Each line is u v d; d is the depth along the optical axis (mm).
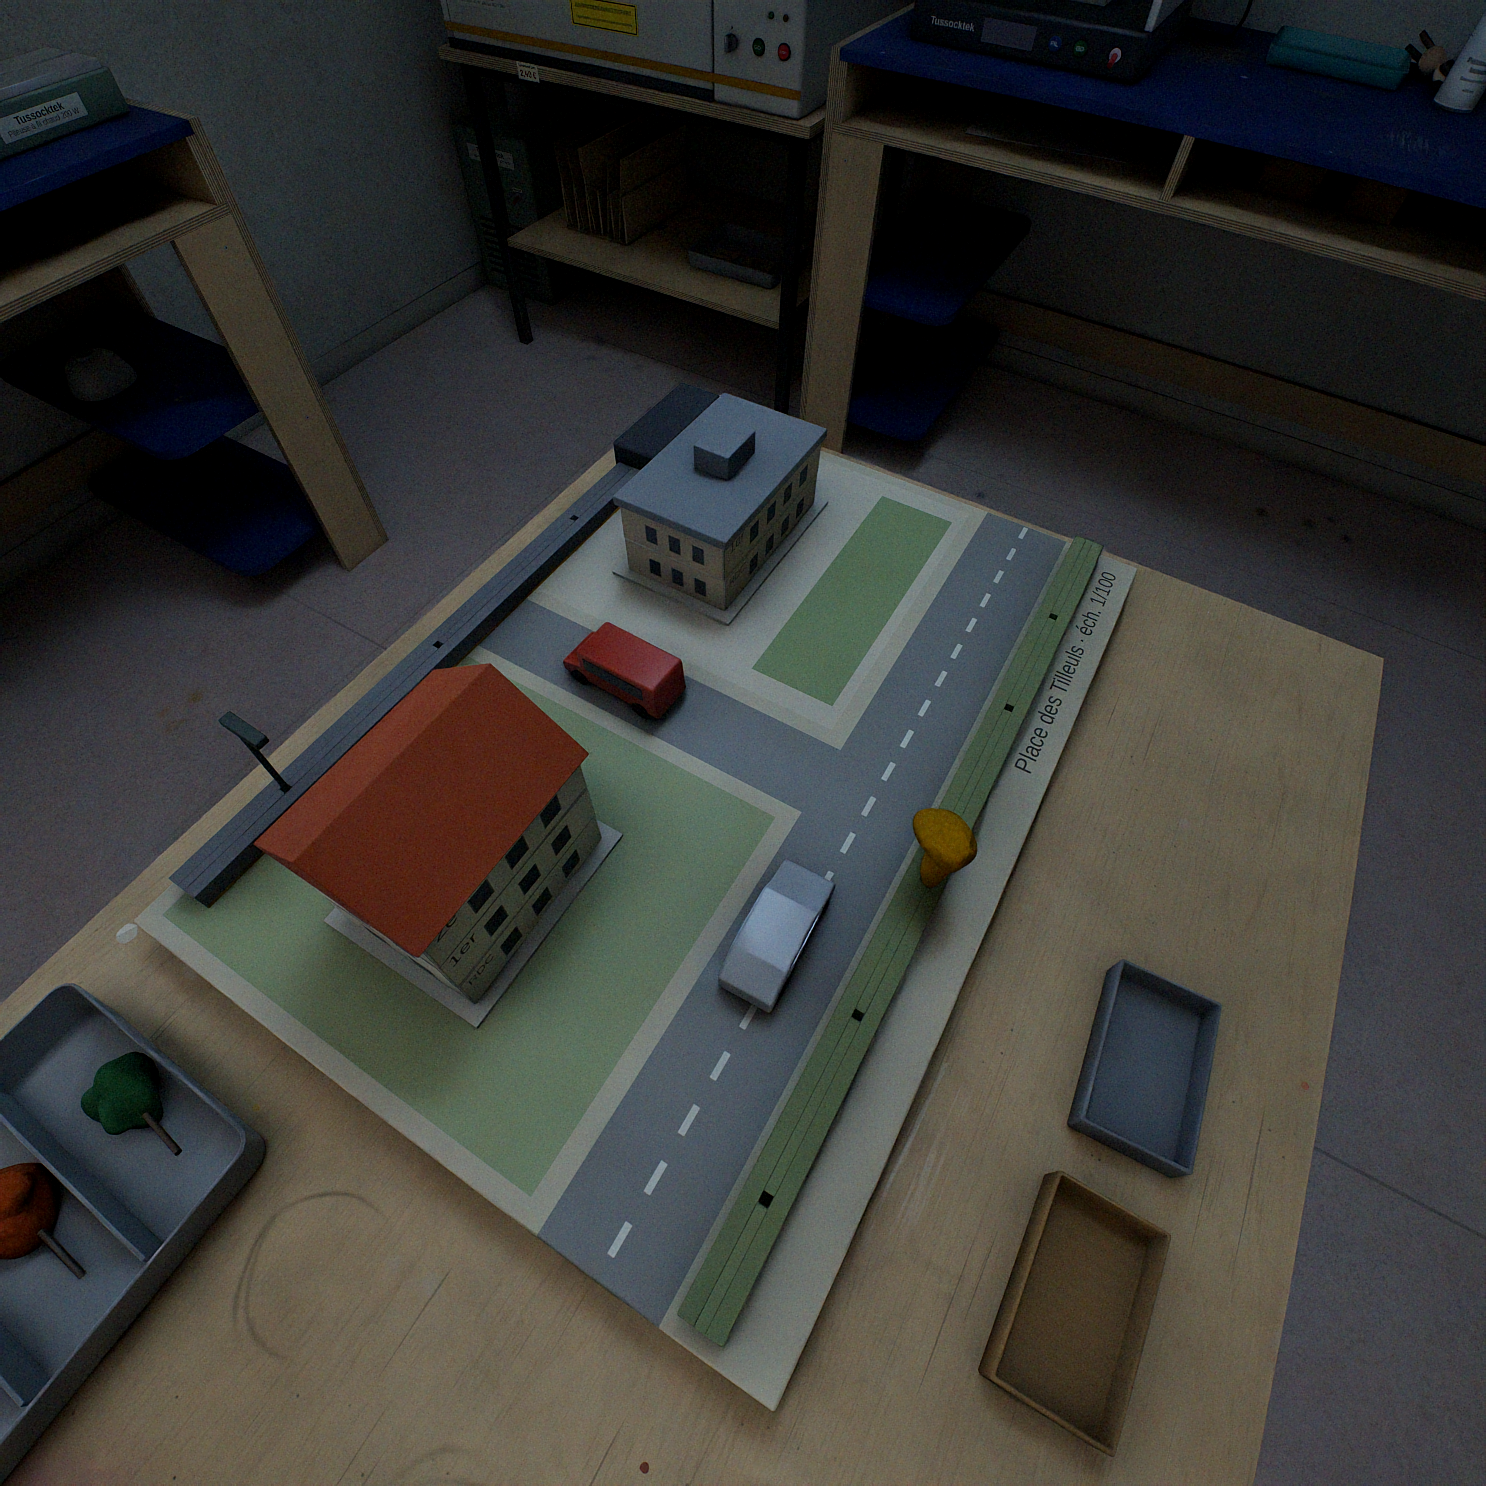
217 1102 404
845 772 515
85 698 1562
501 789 375
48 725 1523
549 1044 415
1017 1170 411
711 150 2263
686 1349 365
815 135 1558
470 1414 350
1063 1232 392
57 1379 327
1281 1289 381
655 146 1977
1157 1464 342
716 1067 410
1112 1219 396
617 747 523
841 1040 404
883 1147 390
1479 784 1501
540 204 2226
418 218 2224
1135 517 1931
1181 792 546
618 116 2097
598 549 631
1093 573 626
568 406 2153
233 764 1479
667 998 430
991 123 1455
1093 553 616
